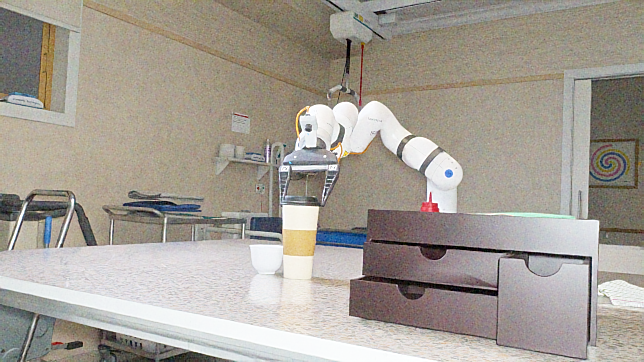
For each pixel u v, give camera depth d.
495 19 4.265
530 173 4.053
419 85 4.603
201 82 3.679
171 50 3.445
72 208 1.606
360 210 4.852
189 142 3.594
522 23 4.152
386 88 4.779
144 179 3.280
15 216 2.180
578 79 3.957
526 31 4.132
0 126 2.550
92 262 1.160
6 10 2.692
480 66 4.316
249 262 1.302
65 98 2.812
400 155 1.664
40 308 0.870
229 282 0.965
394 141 1.660
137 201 3.239
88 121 2.947
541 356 0.557
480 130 4.285
